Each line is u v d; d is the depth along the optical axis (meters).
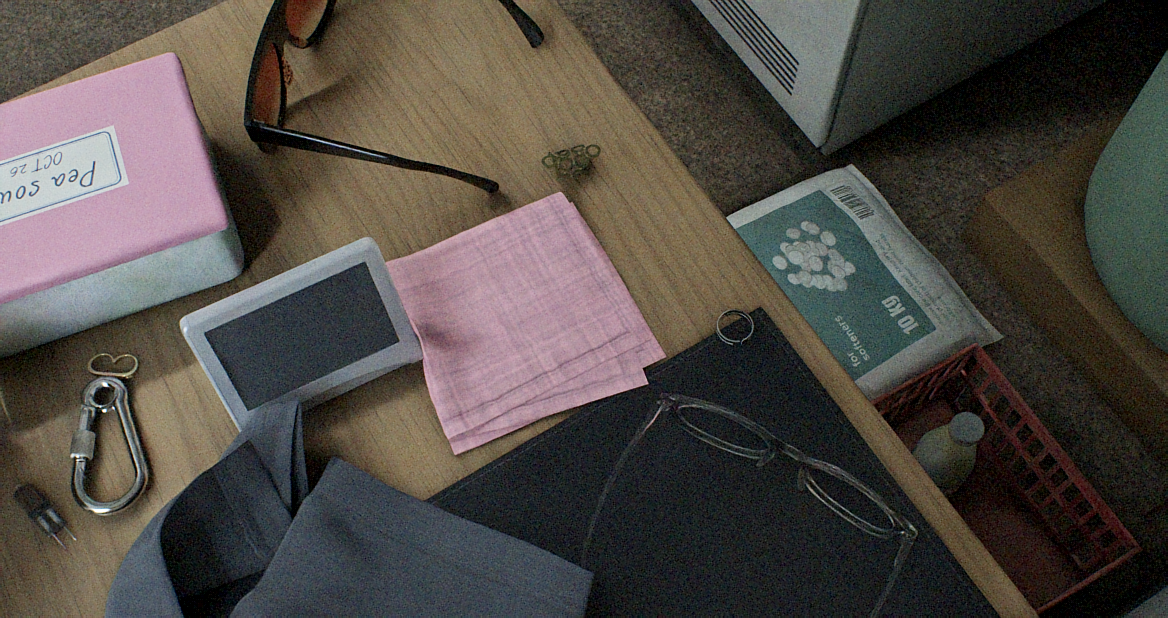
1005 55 1.819
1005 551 1.505
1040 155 1.774
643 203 0.689
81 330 0.654
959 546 0.596
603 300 0.657
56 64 1.892
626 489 0.609
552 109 0.720
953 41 1.673
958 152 1.779
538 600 0.572
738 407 0.628
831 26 1.518
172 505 0.553
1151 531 1.518
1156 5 1.897
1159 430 1.517
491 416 0.627
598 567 0.592
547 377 0.637
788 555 0.592
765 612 0.580
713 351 0.642
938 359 1.561
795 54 1.637
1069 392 1.605
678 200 0.690
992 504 1.532
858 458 0.614
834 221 1.616
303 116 0.722
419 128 0.716
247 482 0.586
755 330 0.647
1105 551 1.403
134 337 0.658
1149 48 1.857
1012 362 1.626
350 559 0.587
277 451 0.596
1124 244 1.454
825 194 1.655
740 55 1.787
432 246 0.671
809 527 0.598
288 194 0.698
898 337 1.546
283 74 0.710
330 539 0.587
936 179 1.759
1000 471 1.546
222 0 1.942
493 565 0.586
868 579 0.586
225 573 0.583
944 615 0.577
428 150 0.709
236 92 0.731
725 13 1.762
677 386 0.634
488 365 0.641
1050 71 1.841
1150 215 1.384
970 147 1.782
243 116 0.723
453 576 0.588
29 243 0.603
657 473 0.613
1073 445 1.571
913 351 1.543
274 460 0.595
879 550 0.592
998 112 1.809
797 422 0.623
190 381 0.646
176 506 0.557
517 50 0.741
